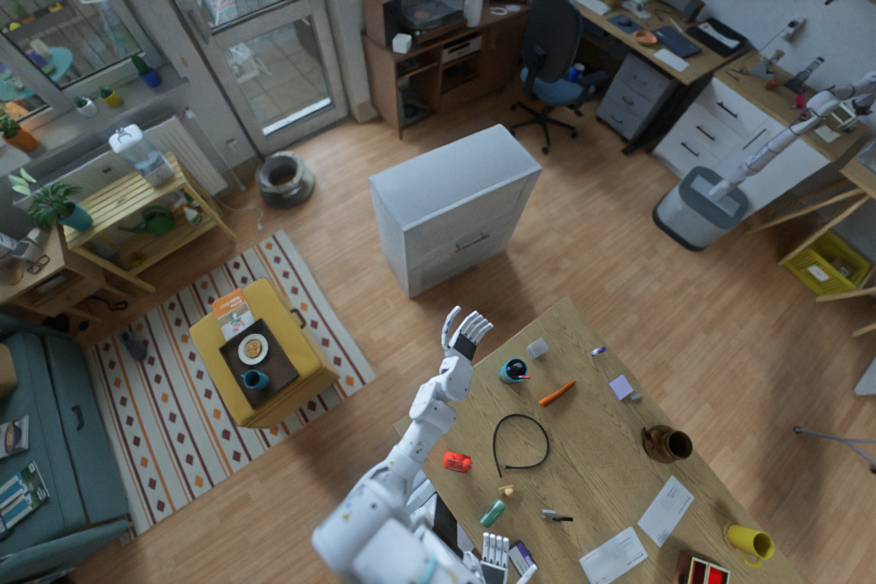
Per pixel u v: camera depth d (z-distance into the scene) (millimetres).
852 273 1987
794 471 1664
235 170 2278
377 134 2583
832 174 1935
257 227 2275
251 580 1523
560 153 2509
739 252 2190
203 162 1973
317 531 493
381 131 2595
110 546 1563
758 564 859
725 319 2006
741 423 1769
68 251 1624
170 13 1385
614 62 2753
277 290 1743
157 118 1667
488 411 1124
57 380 1614
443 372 921
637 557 948
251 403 1403
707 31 1989
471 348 949
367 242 2217
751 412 1790
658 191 2383
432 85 2311
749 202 2064
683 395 1837
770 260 2167
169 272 2157
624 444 1074
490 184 1440
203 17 1577
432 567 429
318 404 1842
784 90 1774
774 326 1984
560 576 937
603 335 1977
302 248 2207
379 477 765
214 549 1572
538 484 1037
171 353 1946
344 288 2099
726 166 2070
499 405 1131
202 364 1922
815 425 1752
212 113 1876
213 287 2106
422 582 408
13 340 1536
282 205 2283
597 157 2500
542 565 950
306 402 1767
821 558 1502
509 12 2071
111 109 1552
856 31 1530
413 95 2544
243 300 1592
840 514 1574
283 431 1789
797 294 2068
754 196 2019
